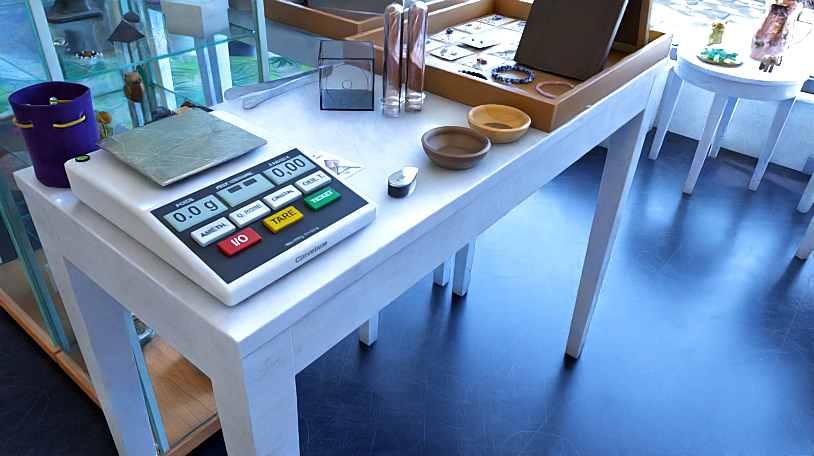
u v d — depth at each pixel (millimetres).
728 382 1508
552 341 1600
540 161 834
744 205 2232
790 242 2042
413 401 1416
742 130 2556
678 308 1734
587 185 2305
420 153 757
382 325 1622
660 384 1493
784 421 1415
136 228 549
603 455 1317
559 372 1511
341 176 699
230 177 591
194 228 531
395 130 810
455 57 1043
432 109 874
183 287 527
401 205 654
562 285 1797
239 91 874
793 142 2453
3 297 1557
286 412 575
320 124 815
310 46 1224
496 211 783
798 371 1550
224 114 709
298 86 916
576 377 1500
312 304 536
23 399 1372
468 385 1463
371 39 1035
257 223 553
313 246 554
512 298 1738
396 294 657
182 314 524
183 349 569
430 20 1145
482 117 826
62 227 652
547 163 858
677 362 1557
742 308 1746
